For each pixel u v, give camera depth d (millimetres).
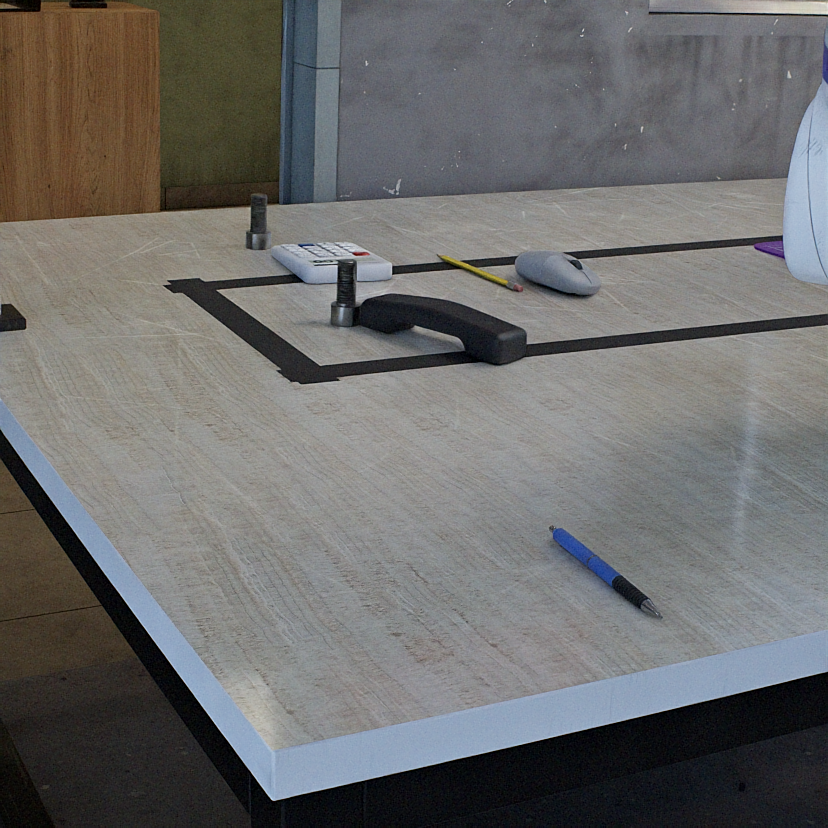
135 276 1722
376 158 2212
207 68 5576
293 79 2200
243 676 873
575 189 2315
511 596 985
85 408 1296
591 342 1540
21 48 4851
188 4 5471
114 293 1650
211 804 2057
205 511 1097
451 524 1092
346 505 1118
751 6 2446
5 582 2672
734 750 2236
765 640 938
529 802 2091
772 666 944
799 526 1111
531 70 2276
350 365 1437
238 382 1377
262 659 893
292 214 2066
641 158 2409
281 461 1196
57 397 1320
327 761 817
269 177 5814
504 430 1283
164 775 2119
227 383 1373
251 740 827
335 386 1377
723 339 1570
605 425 1305
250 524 1078
